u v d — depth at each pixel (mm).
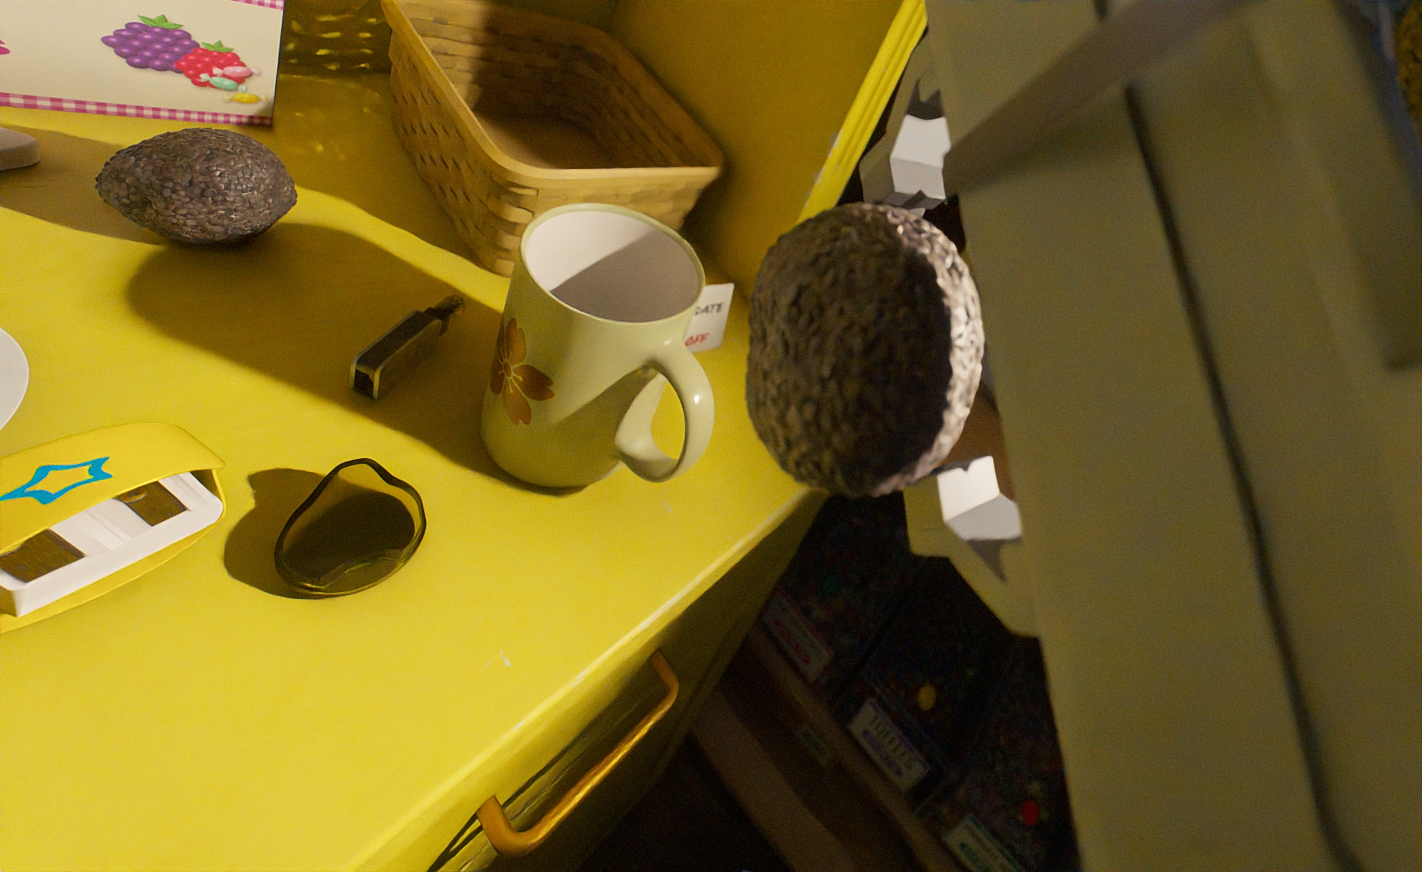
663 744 596
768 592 559
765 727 831
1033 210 77
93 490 130
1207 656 54
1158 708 58
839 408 86
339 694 158
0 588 125
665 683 319
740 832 767
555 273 285
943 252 112
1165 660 58
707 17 490
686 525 299
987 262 84
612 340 240
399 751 158
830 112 444
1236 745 51
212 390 189
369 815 144
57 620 135
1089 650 65
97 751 126
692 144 482
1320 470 50
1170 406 60
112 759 126
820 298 96
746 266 491
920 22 449
